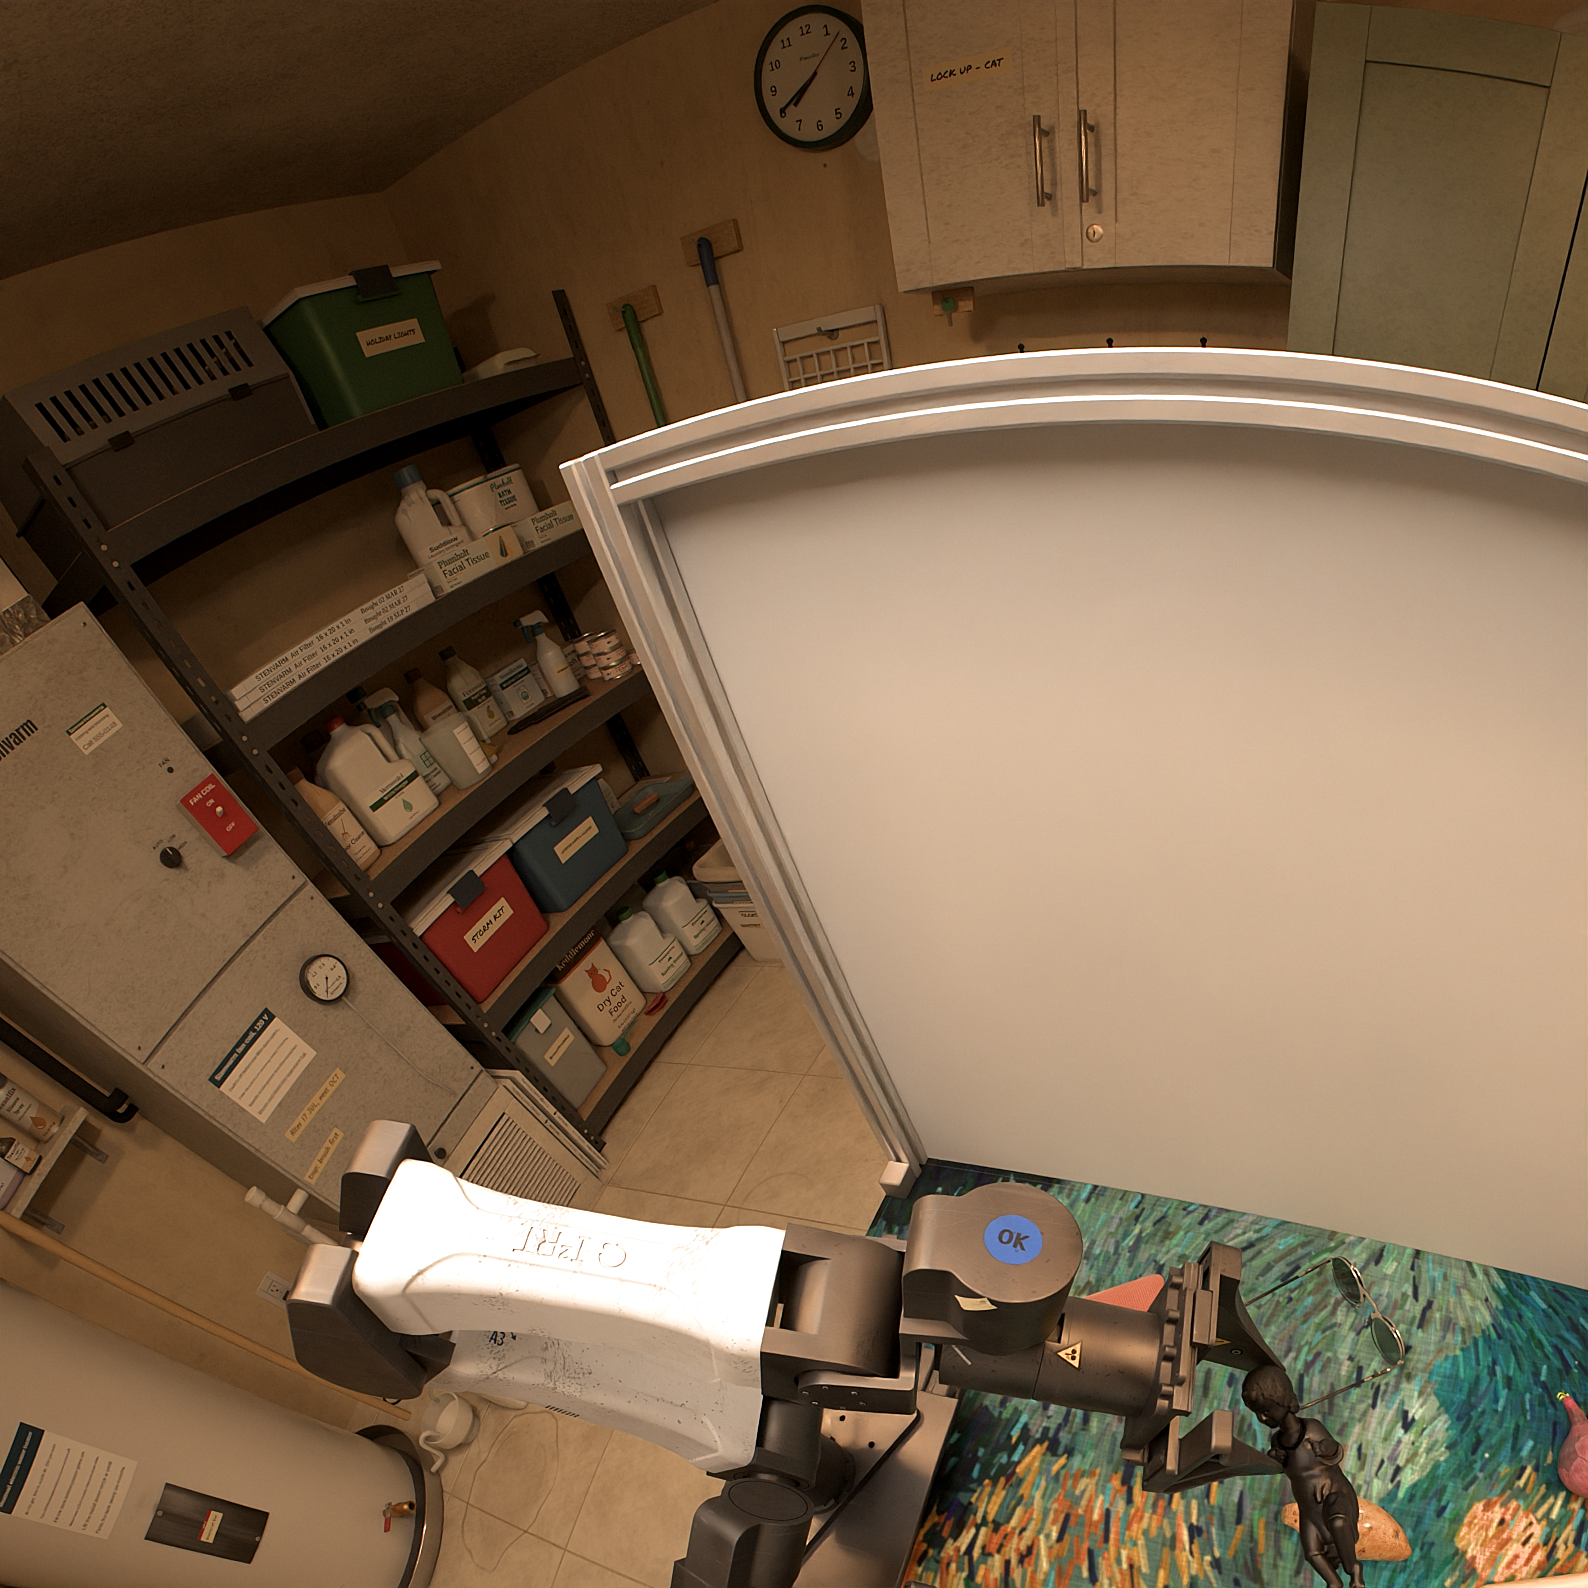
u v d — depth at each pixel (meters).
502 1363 0.280
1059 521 0.228
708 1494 1.329
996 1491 0.632
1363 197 0.356
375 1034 0.889
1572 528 0.199
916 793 0.375
